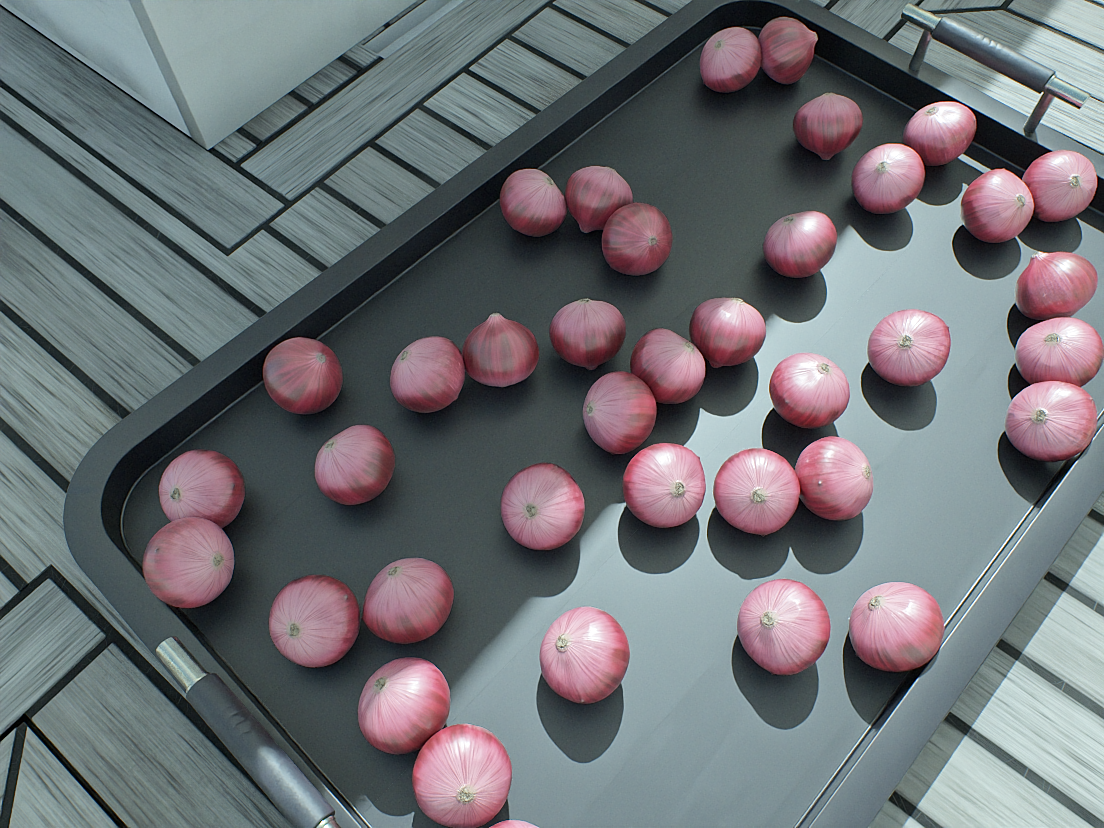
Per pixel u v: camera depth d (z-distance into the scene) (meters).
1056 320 0.500
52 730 0.434
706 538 0.469
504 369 0.483
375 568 0.461
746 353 0.496
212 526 0.433
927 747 0.430
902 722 0.401
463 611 0.450
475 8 0.704
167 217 0.597
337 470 0.448
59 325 0.553
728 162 0.603
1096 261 0.561
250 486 0.484
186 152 0.626
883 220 0.578
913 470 0.489
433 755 0.380
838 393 0.471
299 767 0.391
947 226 0.575
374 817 0.403
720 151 0.608
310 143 0.631
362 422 0.504
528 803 0.406
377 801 0.406
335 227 0.592
